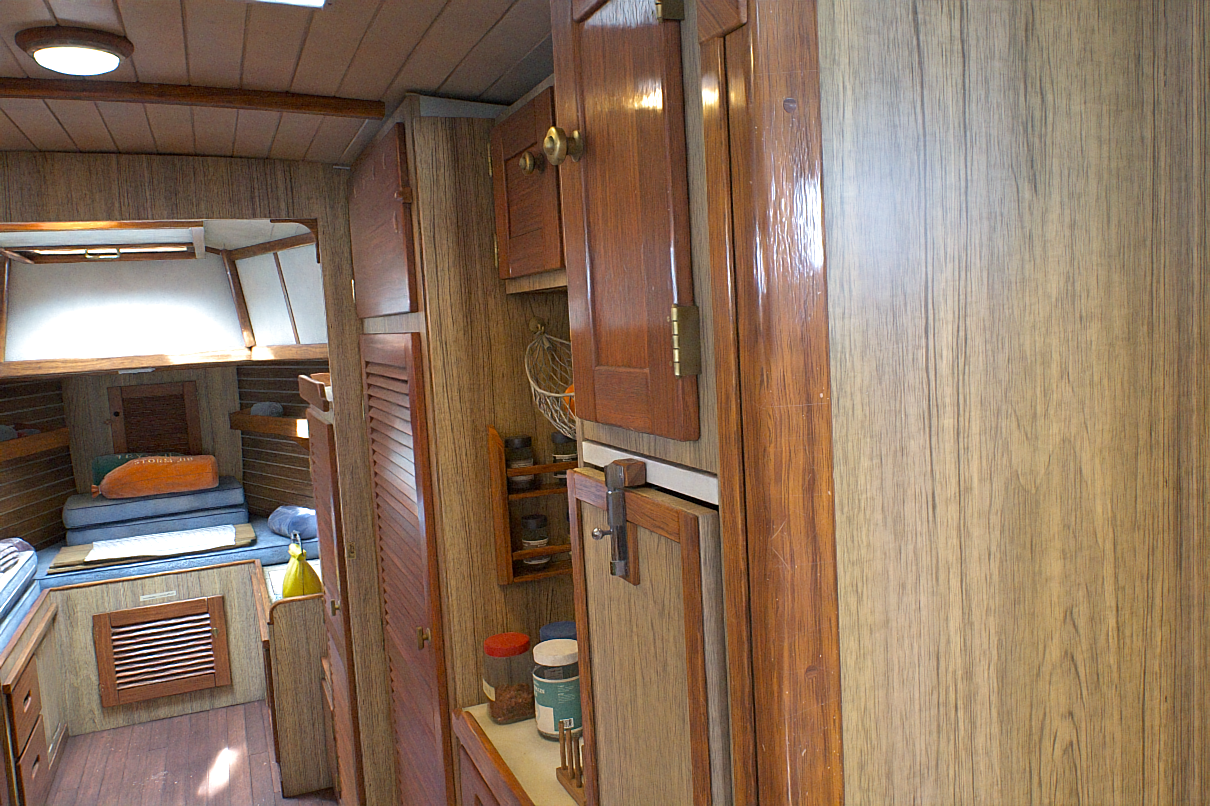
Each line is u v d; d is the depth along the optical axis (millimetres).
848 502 684
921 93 686
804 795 643
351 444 2209
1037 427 751
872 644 701
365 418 2172
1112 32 756
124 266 3598
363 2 1136
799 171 610
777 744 637
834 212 664
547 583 1631
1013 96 720
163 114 1679
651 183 705
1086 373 768
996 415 734
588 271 842
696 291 691
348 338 2190
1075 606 781
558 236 1271
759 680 649
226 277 3740
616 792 890
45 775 3197
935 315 704
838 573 685
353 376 2200
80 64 1236
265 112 1680
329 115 1599
